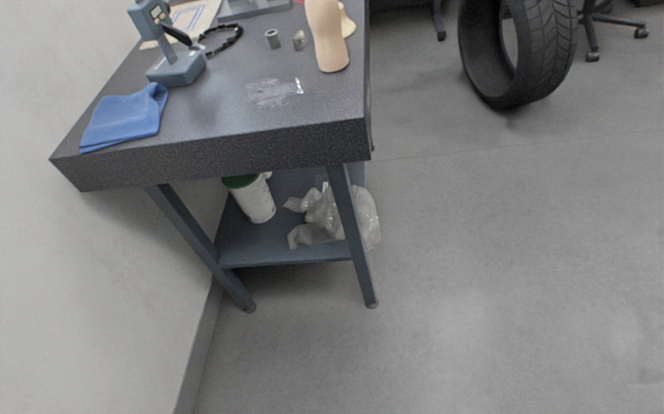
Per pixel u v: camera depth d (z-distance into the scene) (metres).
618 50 1.956
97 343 0.903
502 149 1.688
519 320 1.210
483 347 1.181
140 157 0.750
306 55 0.822
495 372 1.130
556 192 1.487
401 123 1.943
